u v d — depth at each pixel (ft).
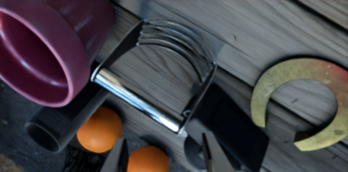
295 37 1.178
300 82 1.287
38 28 1.106
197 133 1.394
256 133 1.509
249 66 1.347
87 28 1.289
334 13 1.065
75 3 1.280
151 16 1.408
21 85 1.446
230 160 1.367
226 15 1.245
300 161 1.565
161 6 1.352
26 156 11.056
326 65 1.172
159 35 1.457
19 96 8.506
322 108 1.319
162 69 1.585
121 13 1.473
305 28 1.140
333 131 1.312
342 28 1.107
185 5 1.297
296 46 1.198
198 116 1.352
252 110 1.418
